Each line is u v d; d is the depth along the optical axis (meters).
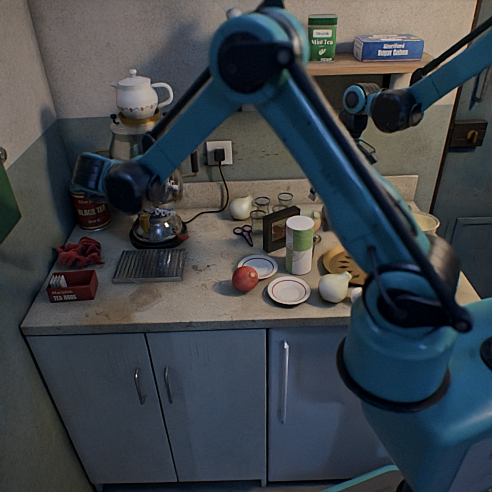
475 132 1.523
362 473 1.616
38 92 1.310
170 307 1.187
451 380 0.658
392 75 1.381
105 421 1.385
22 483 1.132
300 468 1.588
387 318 0.571
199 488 1.670
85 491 1.562
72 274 1.257
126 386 1.289
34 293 1.246
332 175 0.536
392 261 0.549
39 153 1.306
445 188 1.715
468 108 1.537
